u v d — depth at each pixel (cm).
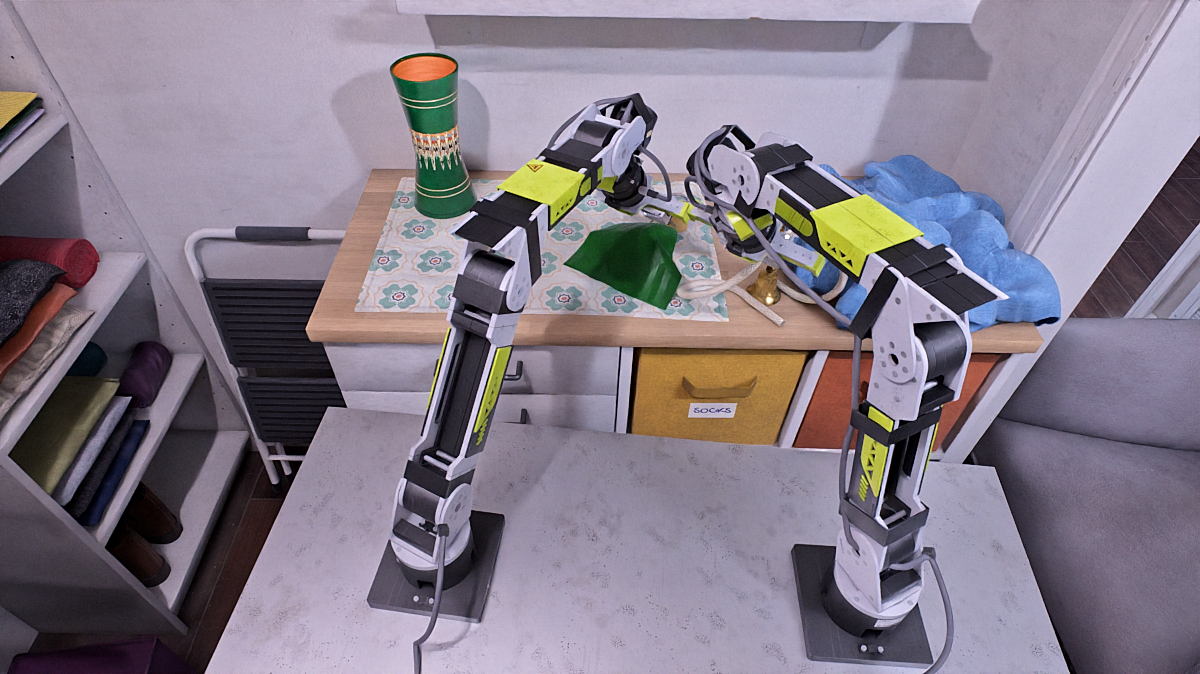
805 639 81.2
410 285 108.5
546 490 95.5
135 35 114.5
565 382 111.6
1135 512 132.7
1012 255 102.3
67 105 123.0
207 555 176.7
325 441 100.9
